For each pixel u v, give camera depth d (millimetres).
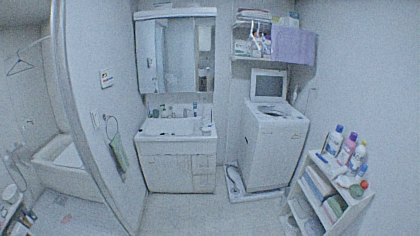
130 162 1299
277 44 1079
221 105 1816
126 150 1238
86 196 1343
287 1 1352
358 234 602
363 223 597
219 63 1620
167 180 1550
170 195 1663
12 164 813
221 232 1264
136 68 1461
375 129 649
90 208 1304
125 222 1016
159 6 1206
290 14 1229
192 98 1719
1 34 501
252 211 1477
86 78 707
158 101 1703
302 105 1507
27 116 1139
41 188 1227
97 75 815
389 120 541
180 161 1453
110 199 886
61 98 579
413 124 369
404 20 305
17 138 950
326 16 961
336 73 988
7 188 636
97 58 793
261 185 1586
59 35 456
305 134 1353
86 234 1005
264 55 1336
